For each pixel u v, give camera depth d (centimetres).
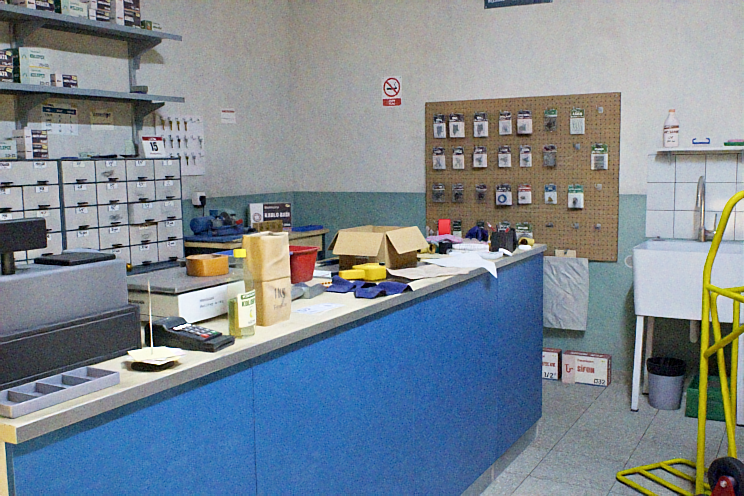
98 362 157.7
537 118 457.8
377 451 226.3
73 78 360.9
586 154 446.1
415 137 500.4
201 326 190.6
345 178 529.4
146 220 395.2
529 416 351.3
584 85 444.8
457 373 276.0
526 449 353.9
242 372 170.3
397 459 237.8
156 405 148.0
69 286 152.1
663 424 383.7
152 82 430.5
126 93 380.5
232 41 487.5
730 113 409.6
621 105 436.1
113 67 406.2
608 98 436.8
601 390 440.6
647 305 392.6
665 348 438.6
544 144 457.4
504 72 467.0
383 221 518.6
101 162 374.5
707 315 265.9
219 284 200.9
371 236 284.6
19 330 142.0
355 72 516.7
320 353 197.4
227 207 490.3
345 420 209.6
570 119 448.4
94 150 397.8
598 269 452.2
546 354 460.9
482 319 295.0
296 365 188.3
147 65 426.7
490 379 305.4
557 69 451.3
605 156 439.5
